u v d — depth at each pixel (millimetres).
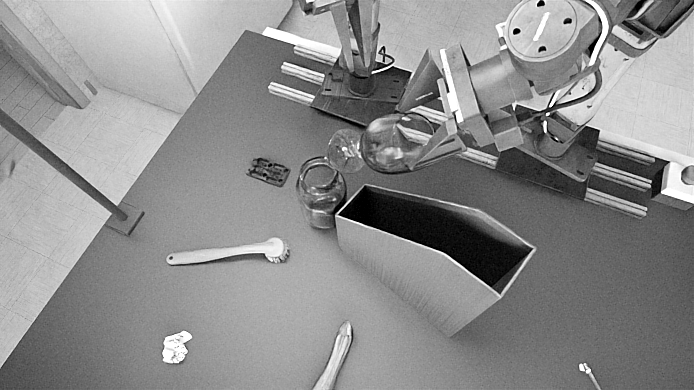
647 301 809
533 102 1985
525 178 902
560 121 802
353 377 771
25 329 1621
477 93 461
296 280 853
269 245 847
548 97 1994
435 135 478
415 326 806
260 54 1117
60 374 792
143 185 961
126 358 800
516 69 422
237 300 840
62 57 1883
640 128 1902
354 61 887
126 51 1711
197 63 1616
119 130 2008
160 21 1460
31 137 644
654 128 1899
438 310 716
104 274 874
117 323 829
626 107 1954
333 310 824
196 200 939
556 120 795
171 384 778
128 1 1416
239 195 940
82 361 801
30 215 1831
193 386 775
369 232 670
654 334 783
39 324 834
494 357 777
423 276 643
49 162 693
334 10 499
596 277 832
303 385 769
